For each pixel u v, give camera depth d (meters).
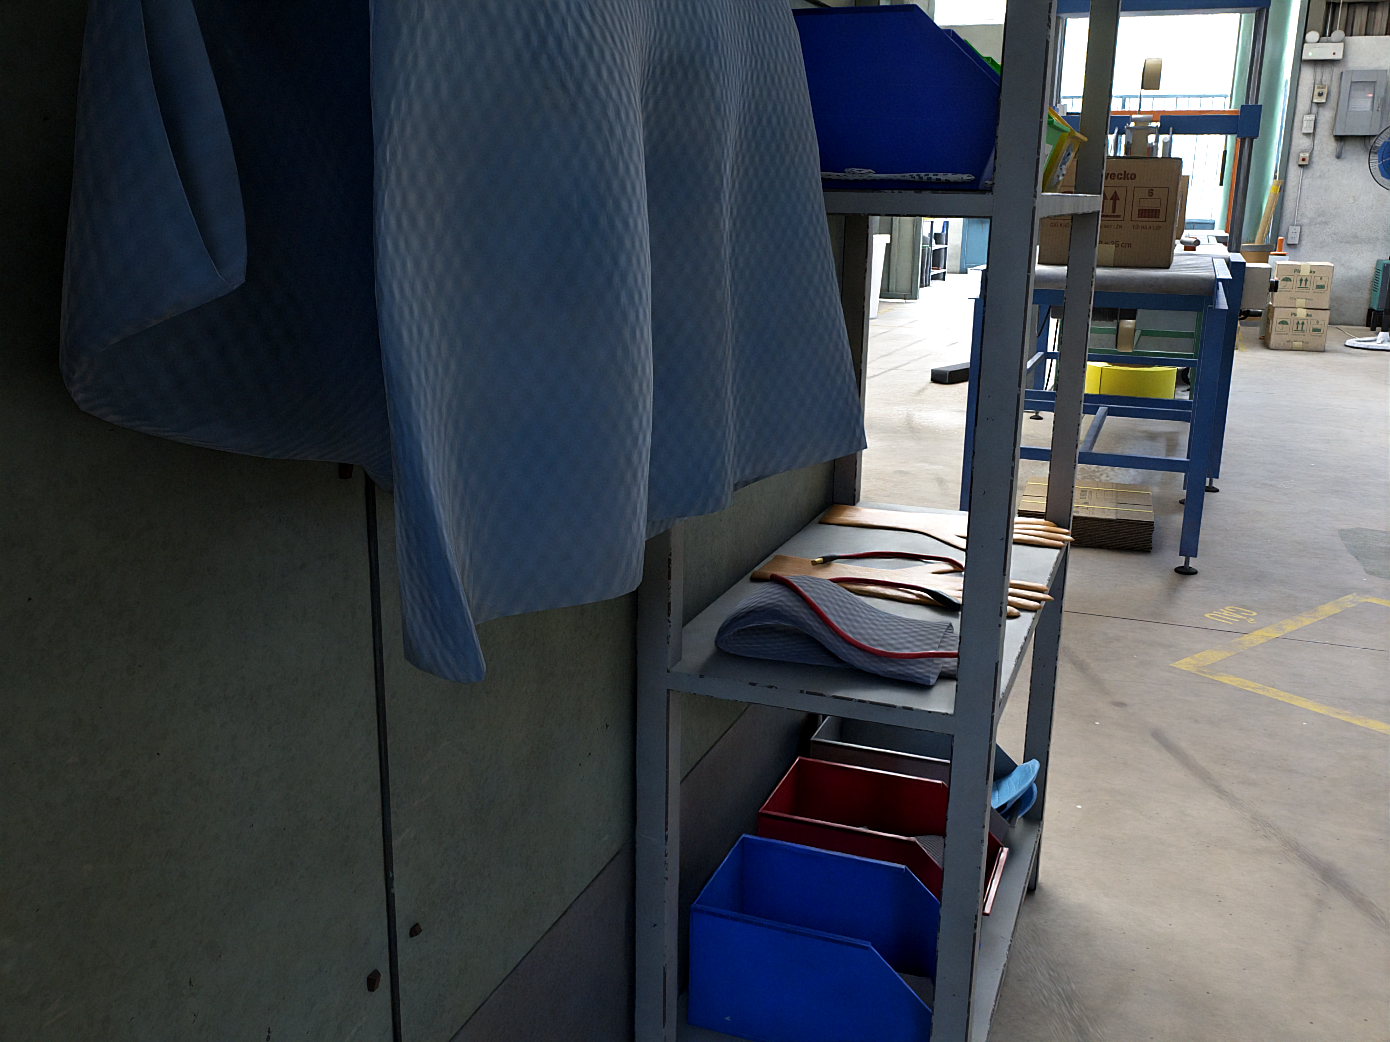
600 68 0.493
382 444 0.590
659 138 0.618
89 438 0.503
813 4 1.338
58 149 0.475
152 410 0.483
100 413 0.468
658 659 1.043
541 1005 0.962
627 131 0.511
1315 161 9.020
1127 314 4.595
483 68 0.442
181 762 0.571
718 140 0.644
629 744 1.072
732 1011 1.182
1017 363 0.886
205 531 0.570
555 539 0.504
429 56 0.412
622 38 0.516
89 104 0.403
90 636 0.514
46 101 0.468
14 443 0.471
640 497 0.538
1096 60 1.387
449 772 0.796
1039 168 0.856
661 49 0.598
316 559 0.647
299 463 0.626
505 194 0.465
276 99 0.487
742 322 0.745
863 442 0.833
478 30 0.435
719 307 0.662
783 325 0.767
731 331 0.736
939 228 14.378
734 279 0.733
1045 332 5.010
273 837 0.638
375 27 0.388
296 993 0.670
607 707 1.020
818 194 0.792
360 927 0.720
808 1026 1.156
